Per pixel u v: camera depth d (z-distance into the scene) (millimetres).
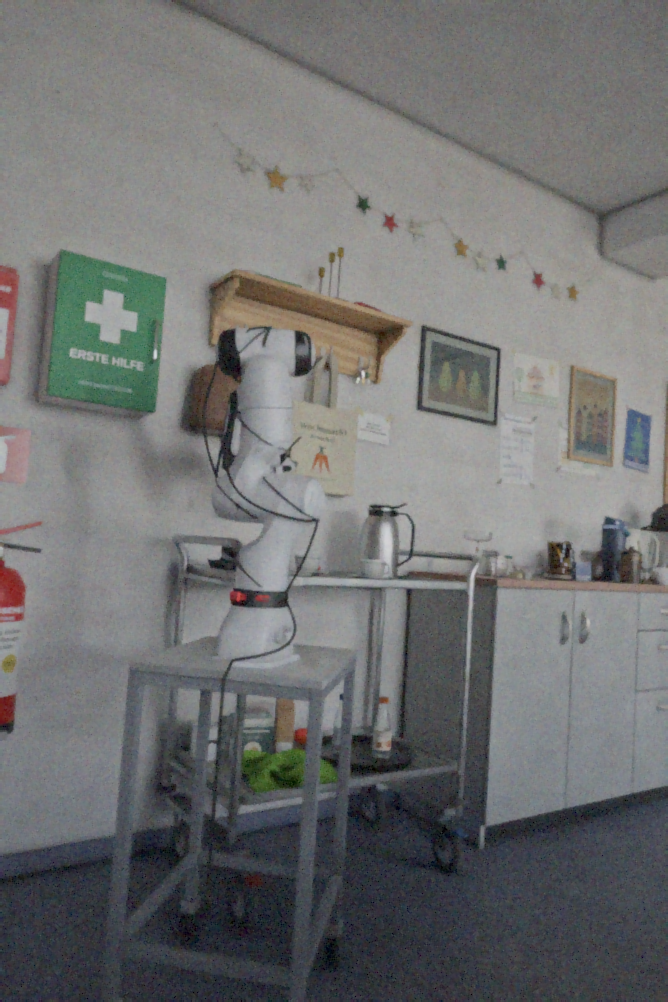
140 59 2181
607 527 2995
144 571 2160
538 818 2521
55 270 1934
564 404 3268
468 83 2540
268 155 2425
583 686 2585
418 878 2081
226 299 2210
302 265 2493
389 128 2722
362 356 2609
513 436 3074
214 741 2100
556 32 2267
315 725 1266
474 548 2933
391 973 1606
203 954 1287
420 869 2140
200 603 2259
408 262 2763
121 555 2122
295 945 1243
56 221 2035
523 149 2928
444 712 2502
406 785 2356
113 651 2104
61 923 1721
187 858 1666
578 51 2345
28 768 1968
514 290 3095
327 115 2563
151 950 1289
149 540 2170
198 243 2277
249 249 2378
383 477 2676
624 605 2731
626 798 2808
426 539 2789
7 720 1791
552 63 2410
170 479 2211
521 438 3101
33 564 1984
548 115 2693
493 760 2323
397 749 2323
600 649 2644
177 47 2248
